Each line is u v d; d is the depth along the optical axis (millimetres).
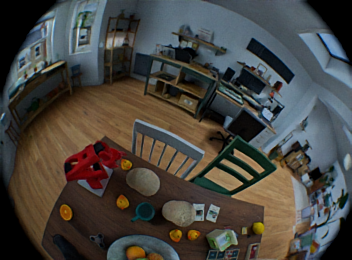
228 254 282
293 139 2045
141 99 2014
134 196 398
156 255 220
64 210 186
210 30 1297
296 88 1289
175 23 1368
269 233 935
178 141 510
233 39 1311
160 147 1476
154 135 532
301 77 1063
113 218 300
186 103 2055
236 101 1588
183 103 2075
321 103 984
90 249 150
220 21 1123
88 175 247
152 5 1054
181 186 501
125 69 2264
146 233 309
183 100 2029
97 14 610
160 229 338
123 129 1446
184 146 516
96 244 184
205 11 1038
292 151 2092
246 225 424
